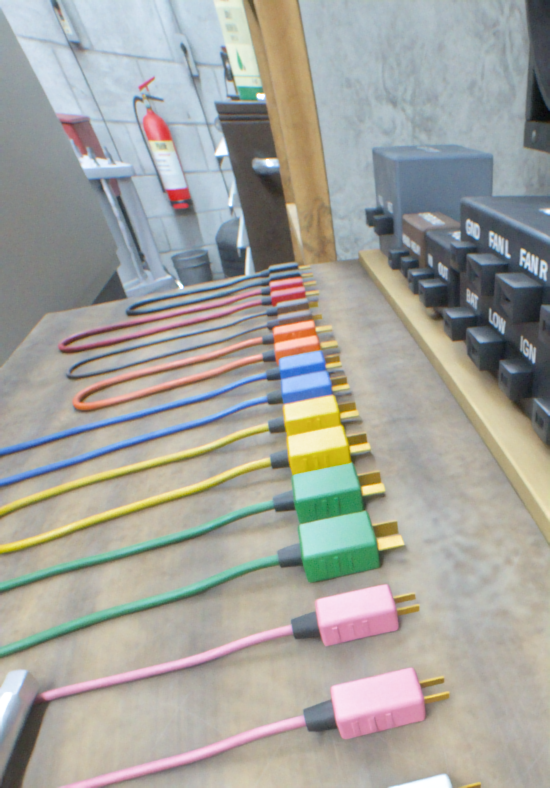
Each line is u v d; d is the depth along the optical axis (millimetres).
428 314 363
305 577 212
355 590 208
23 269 572
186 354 367
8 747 156
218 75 2731
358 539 205
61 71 2615
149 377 345
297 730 173
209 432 286
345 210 527
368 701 165
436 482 249
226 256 1727
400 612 194
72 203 756
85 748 167
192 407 308
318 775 164
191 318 424
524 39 458
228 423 291
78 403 317
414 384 313
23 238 588
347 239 553
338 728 173
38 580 217
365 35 430
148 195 2997
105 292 864
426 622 199
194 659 185
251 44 1076
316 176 494
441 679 176
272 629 187
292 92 442
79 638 196
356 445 257
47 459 282
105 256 850
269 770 164
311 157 480
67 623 195
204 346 373
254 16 676
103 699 179
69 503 252
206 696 180
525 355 242
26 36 2541
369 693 167
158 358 365
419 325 348
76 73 2627
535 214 223
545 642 194
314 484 227
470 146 508
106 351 389
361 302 421
